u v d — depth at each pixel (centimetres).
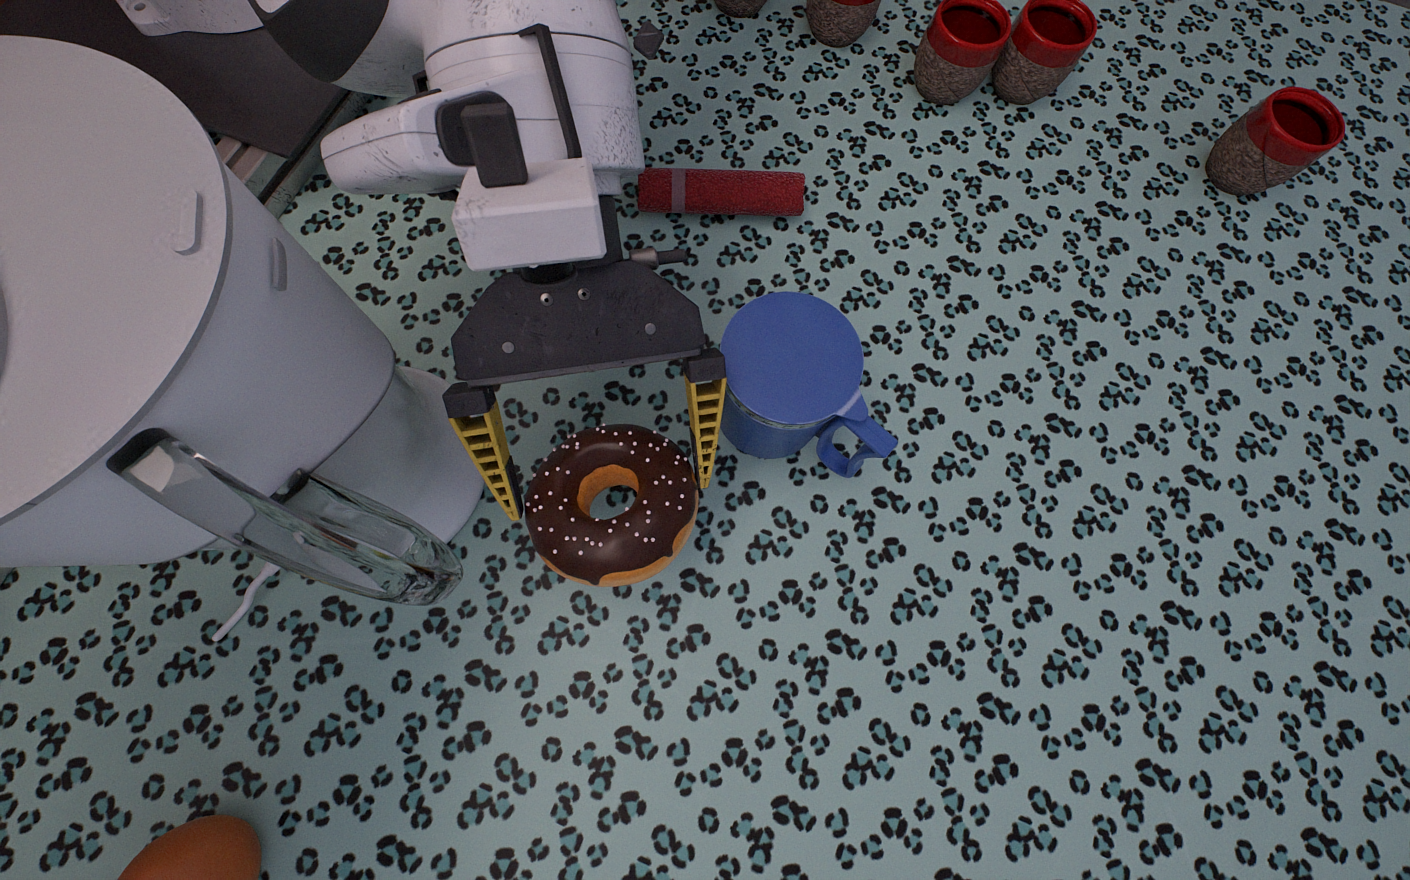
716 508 39.7
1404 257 48.0
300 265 20.8
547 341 26.8
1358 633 38.9
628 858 33.5
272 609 36.7
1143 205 48.6
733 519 39.5
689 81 50.6
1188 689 37.4
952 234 47.0
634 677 36.3
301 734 34.7
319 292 21.7
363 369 24.3
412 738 34.9
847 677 36.8
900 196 47.9
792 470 40.7
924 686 36.8
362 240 44.8
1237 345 45.0
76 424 14.0
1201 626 38.6
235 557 37.5
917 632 37.8
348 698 35.4
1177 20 55.1
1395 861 35.0
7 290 14.4
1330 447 42.8
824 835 34.2
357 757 34.5
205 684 35.3
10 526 14.4
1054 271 46.3
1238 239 47.9
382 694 35.5
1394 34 55.7
